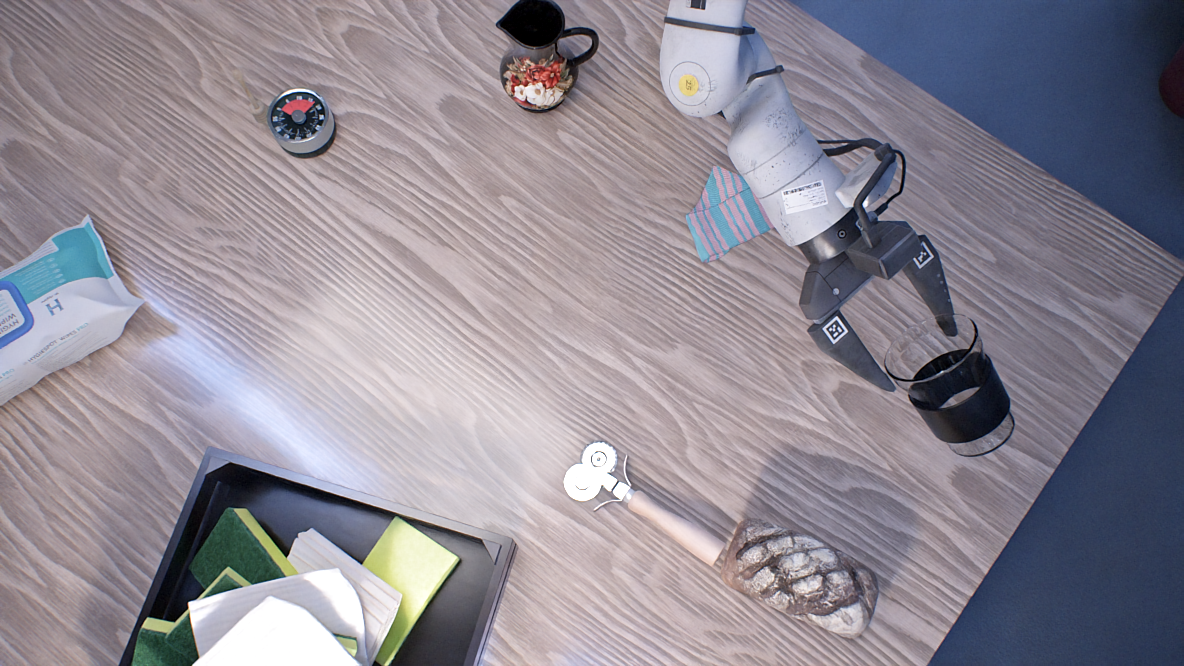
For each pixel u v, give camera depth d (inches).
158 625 40.43
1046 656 76.33
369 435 47.66
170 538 42.58
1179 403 81.78
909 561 46.41
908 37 90.58
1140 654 76.46
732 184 50.71
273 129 49.92
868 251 33.29
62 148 51.44
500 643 45.20
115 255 49.92
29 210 50.50
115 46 53.06
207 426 47.67
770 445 47.78
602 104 52.52
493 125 52.11
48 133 51.66
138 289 49.46
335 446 47.50
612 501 46.55
